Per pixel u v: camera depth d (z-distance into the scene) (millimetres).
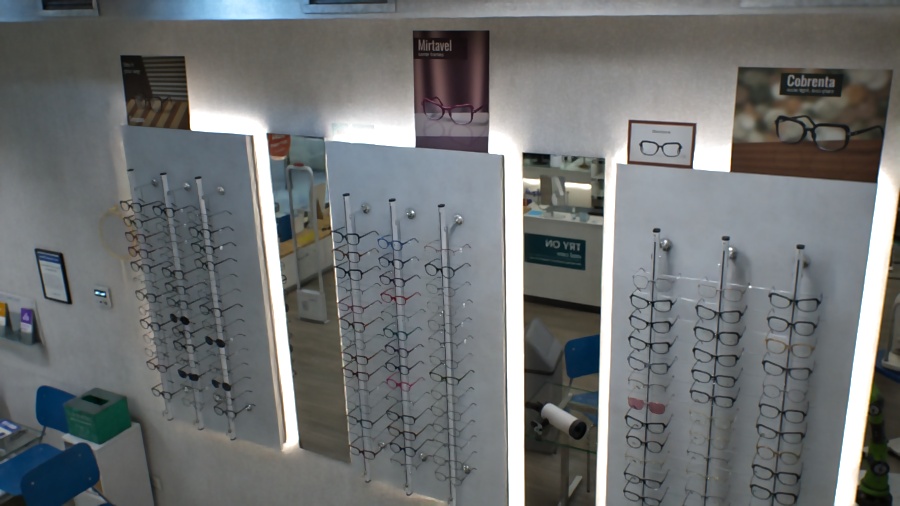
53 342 4878
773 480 2654
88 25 3927
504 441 3327
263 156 3628
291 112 3477
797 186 2488
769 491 2646
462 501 3535
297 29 3335
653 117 2731
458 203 3098
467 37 2910
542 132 2942
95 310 4578
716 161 2673
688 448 2930
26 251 4736
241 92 3581
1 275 4938
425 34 2989
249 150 3558
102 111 4060
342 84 3306
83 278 4544
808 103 2423
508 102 2972
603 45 2741
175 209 3878
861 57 2383
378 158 3217
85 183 4291
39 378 5071
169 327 4160
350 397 3679
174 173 3808
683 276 2749
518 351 3272
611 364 2981
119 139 4060
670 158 2661
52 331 4848
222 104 3656
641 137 2692
